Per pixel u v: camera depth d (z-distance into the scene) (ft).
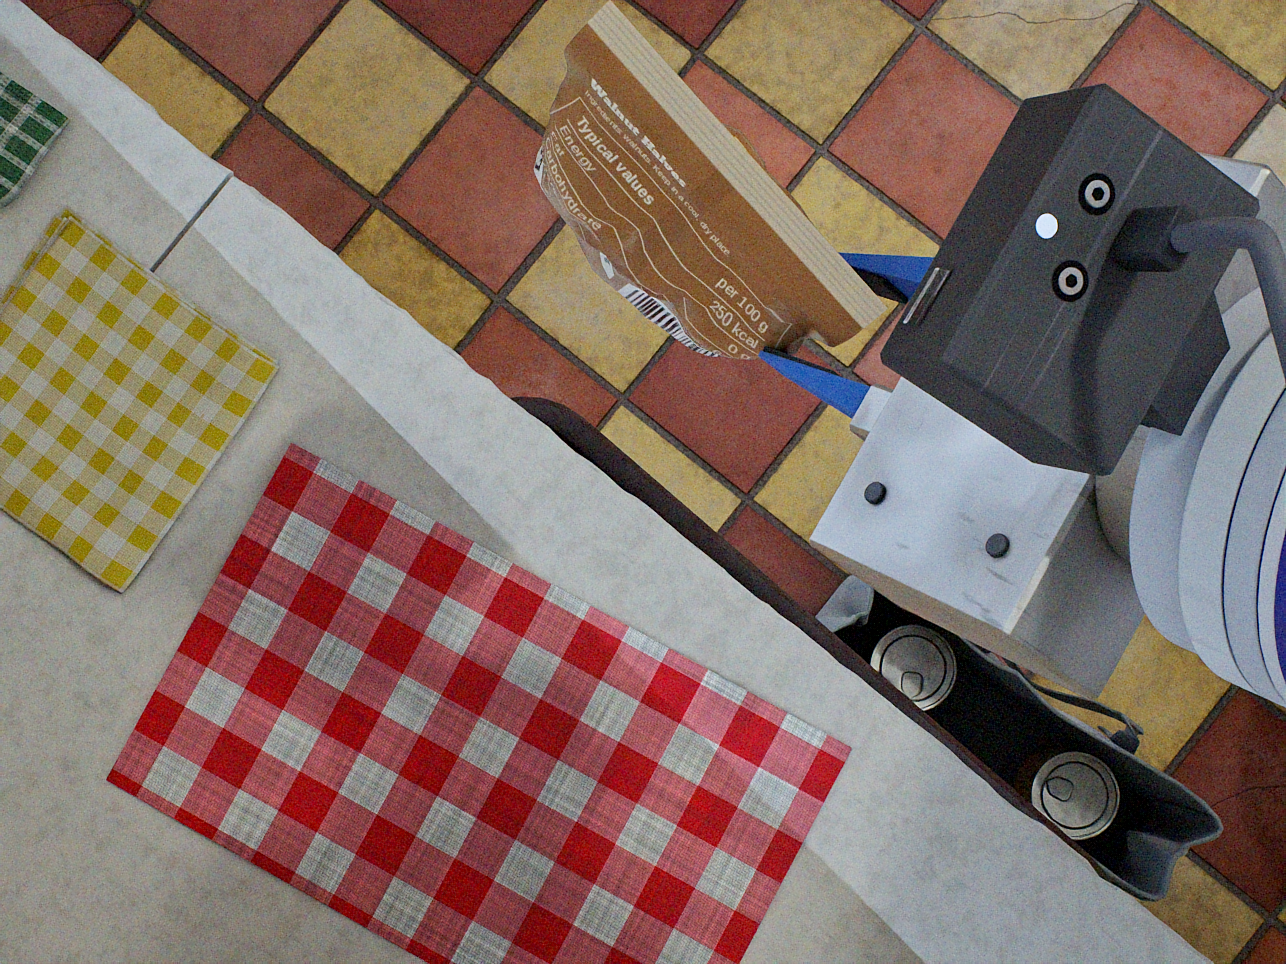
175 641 3.184
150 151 3.263
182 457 3.174
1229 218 1.090
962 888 3.083
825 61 5.819
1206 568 1.301
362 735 3.148
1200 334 1.267
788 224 1.710
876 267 1.773
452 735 3.141
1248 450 1.267
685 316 1.896
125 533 3.165
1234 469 1.273
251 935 3.133
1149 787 5.194
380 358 3.212
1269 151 5.727
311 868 3.132
